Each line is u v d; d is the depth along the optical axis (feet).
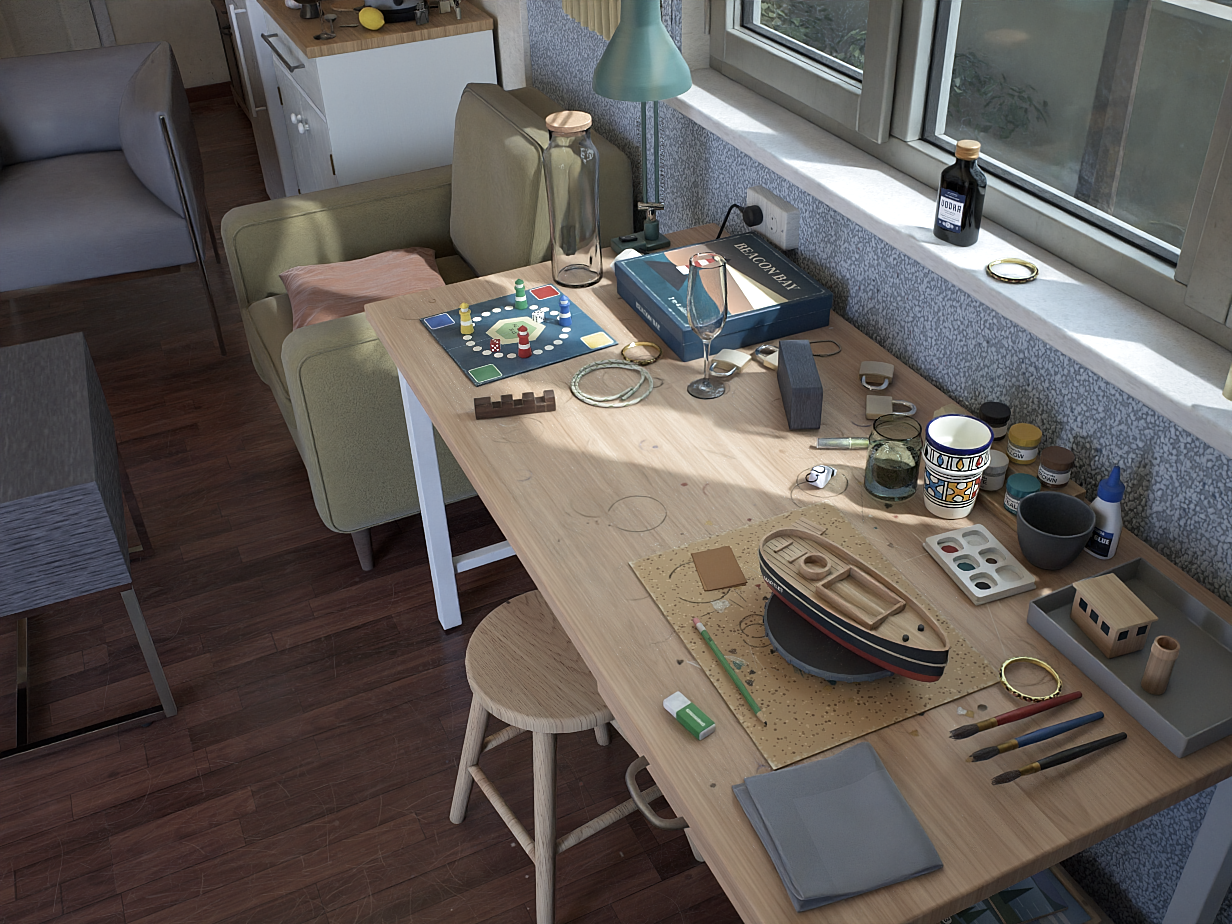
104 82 11.293
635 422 5.660
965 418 4.933
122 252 10.409
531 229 8.191
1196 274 4.524
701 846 4.072
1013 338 5.312
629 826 6.716
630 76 5.410
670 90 5.452
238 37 11.747
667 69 5.430
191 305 12.121
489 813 6.820
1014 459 5.084
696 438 5.534
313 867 6.559
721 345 6.138
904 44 5.827
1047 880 5.586
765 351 6.168
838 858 3.614
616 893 6.365
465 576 8.529
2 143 11.208
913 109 5.938
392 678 7.722
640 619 4.543
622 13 5.400
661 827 4.044
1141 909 5.602
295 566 8.679
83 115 11.245
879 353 6.116
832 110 6.413
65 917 6.350
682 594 4.638
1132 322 4.783
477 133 8.617
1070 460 4.873
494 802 6.232
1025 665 4.283
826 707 4.136
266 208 9.150
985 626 4.454
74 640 8.109
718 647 4.393
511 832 6.708
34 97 11.126
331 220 9.252
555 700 5.545
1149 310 4.860
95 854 6.674
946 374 5.837
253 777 7.089
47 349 7.612
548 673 5.696
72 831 6.808
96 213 10.330
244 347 11.372
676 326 6.037
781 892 3.553
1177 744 3.899
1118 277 4.980
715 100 7.138
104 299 12.293
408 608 8.269
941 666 4.026
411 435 7.142
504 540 8.850
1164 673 4.069
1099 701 4.132
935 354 5.876
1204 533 4.606
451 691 7.611
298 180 12.439
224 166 15.269
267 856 6.627
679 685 4.256
